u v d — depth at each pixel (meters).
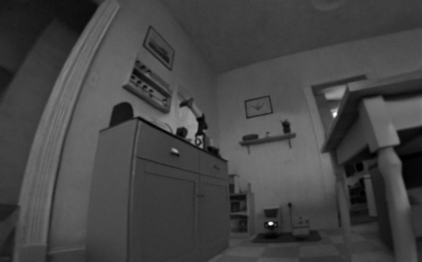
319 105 3.848
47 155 0.668
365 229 1.345
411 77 0.301
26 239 0.496
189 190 1.103
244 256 1.195
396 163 0.306
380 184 0.940
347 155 0.672
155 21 1.711
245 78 2.994
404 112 0.345
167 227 0.842
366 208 2.544
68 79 0.817
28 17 1.614
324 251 1.046
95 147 0.954
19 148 0.926
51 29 1.192
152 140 0.878
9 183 0.824
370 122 0.364
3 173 0.801
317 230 1.739
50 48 1.195
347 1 1.703
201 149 1.364
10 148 0.868
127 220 0.650
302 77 2.529
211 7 1.970
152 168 0.839
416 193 0.267
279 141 2.390
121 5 1.225
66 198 0.724
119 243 0.626
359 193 3.118
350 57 2.252
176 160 1.033
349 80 2.216
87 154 0.895
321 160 2.032
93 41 0.986
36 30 1.832
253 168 2.429
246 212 2.002
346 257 0.677
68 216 0.708
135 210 0.683
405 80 0.307
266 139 2.346
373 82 0.346
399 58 1.874
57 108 0.748
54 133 0.717
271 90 2.699
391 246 0.761
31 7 1.506
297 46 2.569
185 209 1.020
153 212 0.783
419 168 0.749
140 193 0.733
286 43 2.529
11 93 0.901
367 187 1.914
